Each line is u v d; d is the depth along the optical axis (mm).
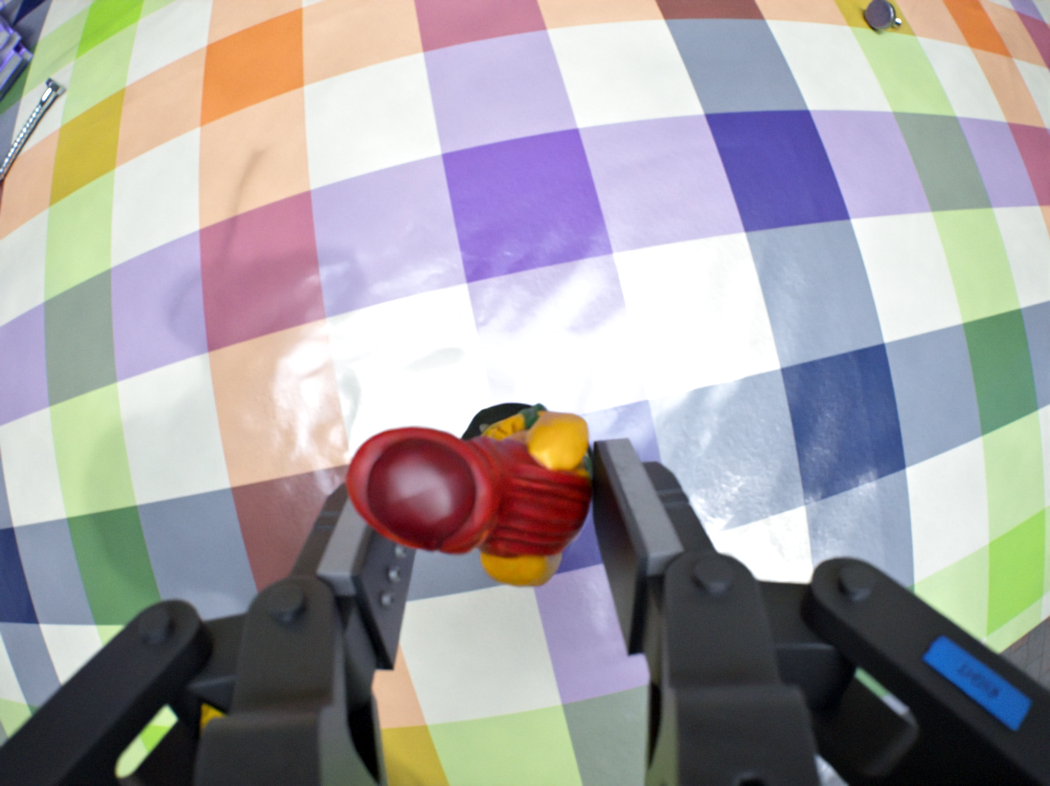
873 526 176
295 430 175
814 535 176
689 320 179
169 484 174
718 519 176
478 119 181
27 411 174
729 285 180
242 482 174
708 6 186
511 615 173
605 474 87
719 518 176
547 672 173
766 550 175
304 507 174
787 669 53
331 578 64
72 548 171
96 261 177
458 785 170
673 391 178
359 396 176
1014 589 175
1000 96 188
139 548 172
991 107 187
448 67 182
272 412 176
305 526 174
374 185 180
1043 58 192
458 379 177
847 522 176
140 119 181
